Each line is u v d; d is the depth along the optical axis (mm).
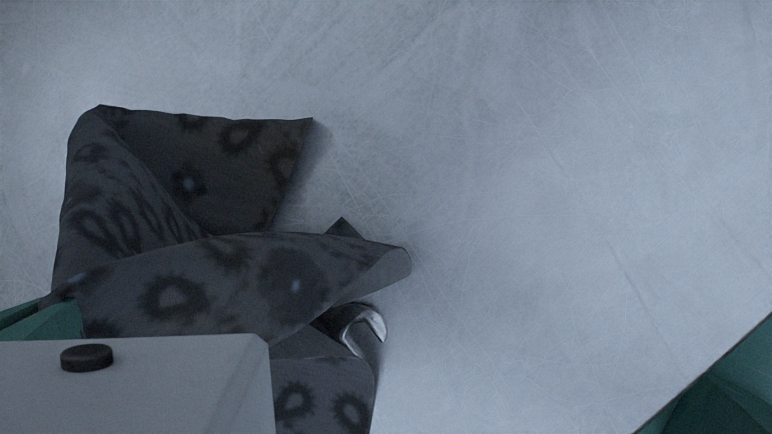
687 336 358
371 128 379
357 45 381
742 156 357
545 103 369
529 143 369
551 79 369
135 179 305
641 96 363
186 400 93
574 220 366
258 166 373
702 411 1026
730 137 358
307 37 384
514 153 370
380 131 378
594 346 364
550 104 369
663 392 359
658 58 363
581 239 366
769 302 354
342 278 276
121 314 232
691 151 360
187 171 380
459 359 371
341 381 375
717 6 360
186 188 380
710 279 358
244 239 261
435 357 373
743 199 357
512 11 372
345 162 380
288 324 264
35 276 399
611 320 363
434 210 374
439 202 374
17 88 403
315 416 378
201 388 96
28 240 400
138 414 89
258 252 259
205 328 250
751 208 356
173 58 392
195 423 86
